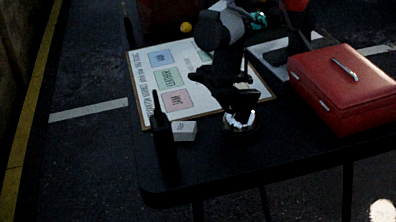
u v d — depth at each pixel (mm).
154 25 1432
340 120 847
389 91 854
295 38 1142
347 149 860
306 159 851
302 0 1058
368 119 868
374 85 876
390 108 869
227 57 837
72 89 2820
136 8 1705
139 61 1286
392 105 866
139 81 1183
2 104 2477
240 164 859
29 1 3635
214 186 840
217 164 868
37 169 2139
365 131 888
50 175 2100
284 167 850
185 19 1441
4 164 2171
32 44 3498
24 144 2278
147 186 840
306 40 1122
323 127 920
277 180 864
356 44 2840
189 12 1432
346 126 861
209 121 995
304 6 1065
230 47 834
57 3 4349
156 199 832
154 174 867
